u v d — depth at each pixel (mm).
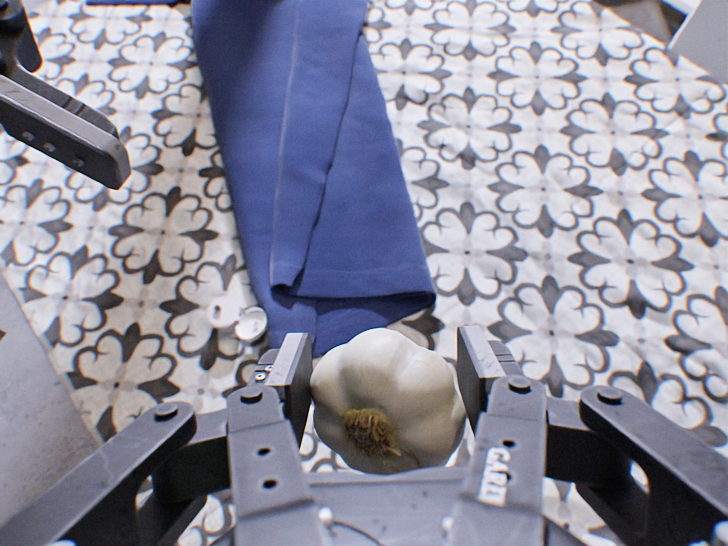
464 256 464
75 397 425
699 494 82
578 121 524
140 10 630
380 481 90
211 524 377
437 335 433
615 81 544
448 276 456
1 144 548
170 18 621
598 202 481
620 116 524
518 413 107
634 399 109
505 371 135
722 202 475
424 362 140
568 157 505
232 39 579
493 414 98
